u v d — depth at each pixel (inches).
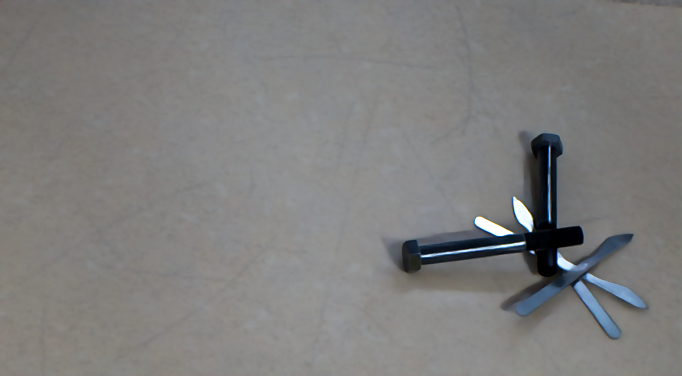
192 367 56.11
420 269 59.71
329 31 65.50
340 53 64.94
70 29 63.68
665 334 59.63
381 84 64.34
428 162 62.51
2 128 60.59
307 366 56.77
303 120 62.79
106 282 57.52
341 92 63.83
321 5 66.22
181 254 58.61
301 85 63.74
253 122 62.40
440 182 62.06
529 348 58.47
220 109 62.52
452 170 62.46
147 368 55.85
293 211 60.35
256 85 63.43
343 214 60.59
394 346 57.72
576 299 59.94
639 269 61.10
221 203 60.09
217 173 60.82
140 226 59.03
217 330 57.07
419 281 59.41
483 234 60.98
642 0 68.92
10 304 56.49
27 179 59.48
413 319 58.46
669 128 65.17
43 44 63.07
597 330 59.31
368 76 64.48
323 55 64.75
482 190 62.13
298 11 65.86
